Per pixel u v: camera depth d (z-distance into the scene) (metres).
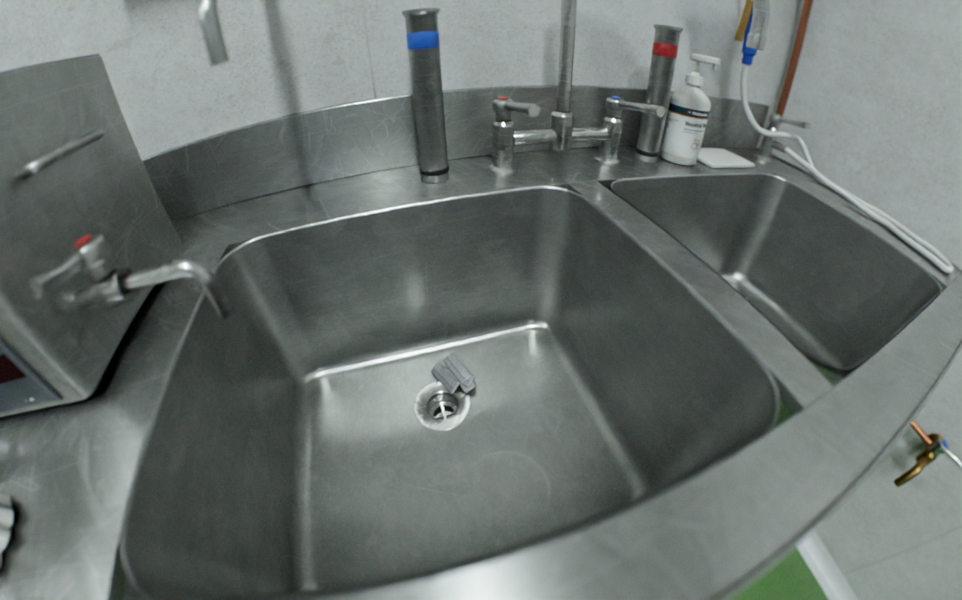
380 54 0.449
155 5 0.291
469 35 0.463
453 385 0.544
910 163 0.400
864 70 0.426
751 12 0.433
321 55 0.425
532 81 0.536
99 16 0.262
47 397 0.180
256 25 0.366
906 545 0.429
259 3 0.348
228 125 0.442
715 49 0.551
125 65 0.322
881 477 0.526
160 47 0.330
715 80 0.600
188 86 0.382
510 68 0.513
